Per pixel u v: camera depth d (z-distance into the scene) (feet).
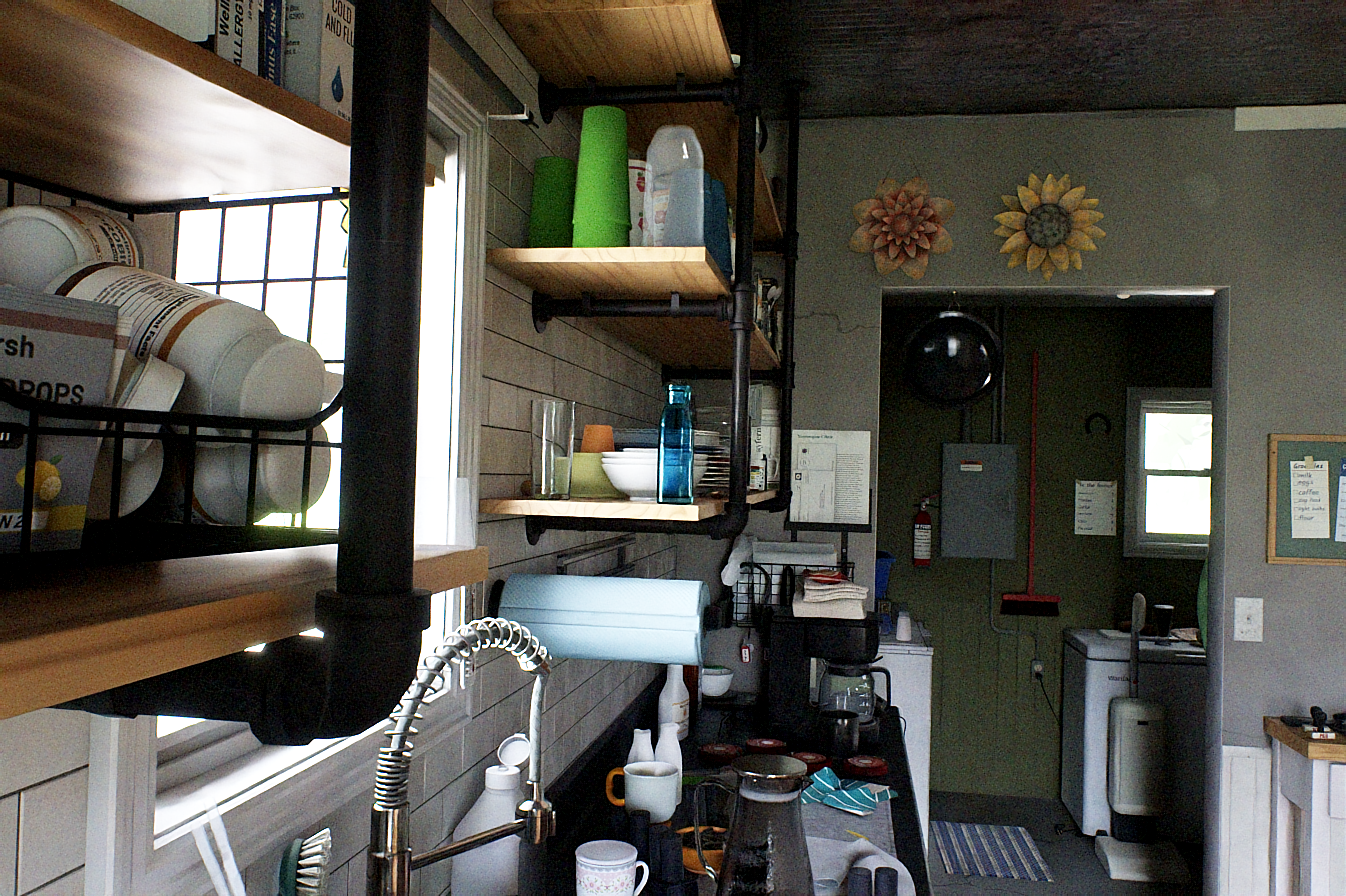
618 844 4.870
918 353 9.795
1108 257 9.390
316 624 1.246
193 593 1.156
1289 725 8.733
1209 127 9.274
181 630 1.049
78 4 1.167
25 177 1.832
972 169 9.599
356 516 1.234
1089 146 9.436
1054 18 7.546
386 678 1.229
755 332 6.765
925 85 8.914
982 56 8.302
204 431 1.535
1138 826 14.109
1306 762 8.374
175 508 1.720
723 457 5.827
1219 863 9.138
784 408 8.868
